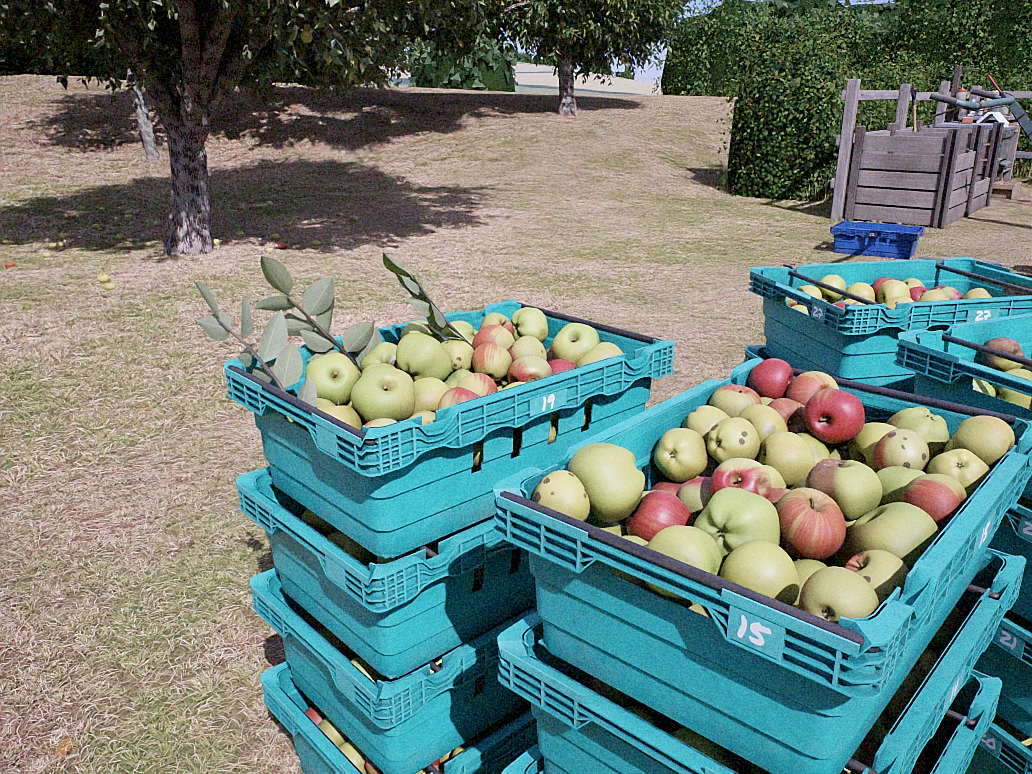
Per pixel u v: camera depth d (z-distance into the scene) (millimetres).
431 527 1139
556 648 910
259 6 4957
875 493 867
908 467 963
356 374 1271
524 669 906
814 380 1154
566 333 1436
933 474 871
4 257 6014
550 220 7664
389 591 1073
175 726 1603
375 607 1074
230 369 1247
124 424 3043
